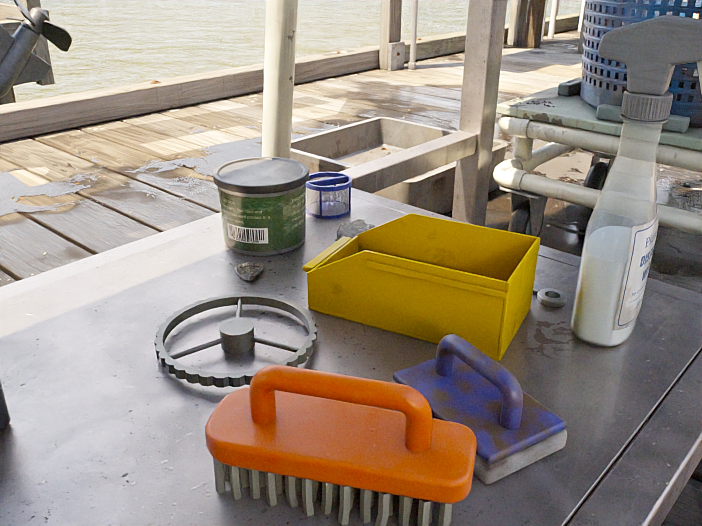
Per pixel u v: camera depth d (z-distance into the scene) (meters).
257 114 2.300
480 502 0.429
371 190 1.060
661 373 0.558
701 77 0.505
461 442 0.411
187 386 0.537
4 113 1.943
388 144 1.824
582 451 0.472
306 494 0.410
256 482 0.423
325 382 0.402
